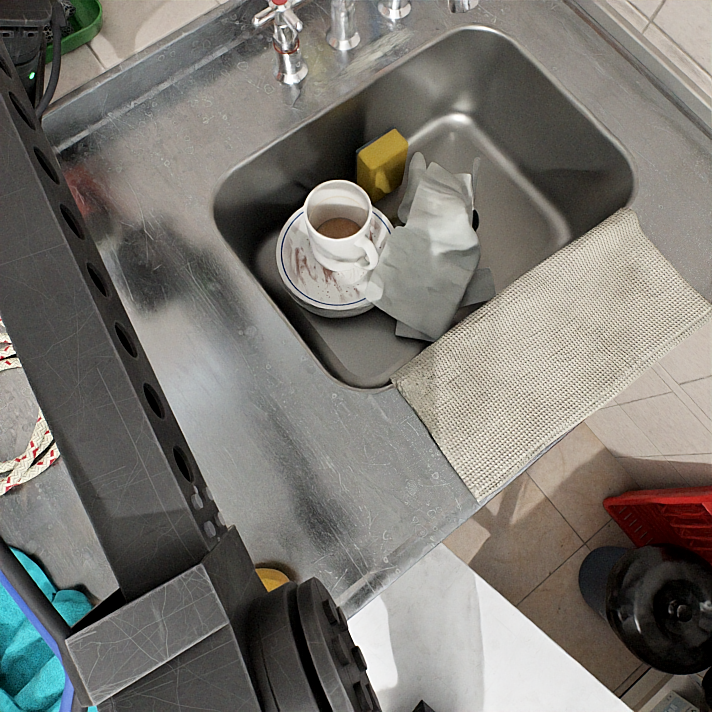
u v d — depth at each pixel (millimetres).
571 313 511
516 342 503
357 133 644
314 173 653
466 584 608
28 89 350
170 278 519
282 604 169
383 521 465
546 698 580
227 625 152
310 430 484
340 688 149
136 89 560
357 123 627
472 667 587
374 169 620
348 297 624
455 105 719
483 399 489
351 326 666
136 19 547
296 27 494
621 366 491
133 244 527
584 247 518
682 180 556
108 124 562
